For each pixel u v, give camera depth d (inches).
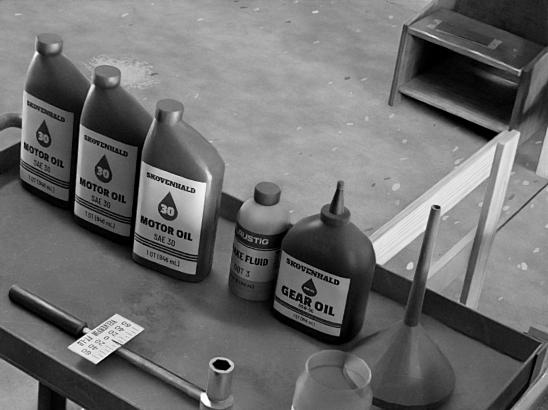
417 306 62.93
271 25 179.73
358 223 139.59
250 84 163.74
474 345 68.48
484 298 130.81
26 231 71.86
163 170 67.25
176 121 66.70
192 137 67.03
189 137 66.90
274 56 171.50
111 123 68.98
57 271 69.12
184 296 68.78
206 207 67.57
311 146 152.39
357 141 154.91
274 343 66.43
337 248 64.85
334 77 168.60
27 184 74.97
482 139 159.67
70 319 64.51
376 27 183.99
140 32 172.39
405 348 63.31
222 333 66.55
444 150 155.94
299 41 176.51
